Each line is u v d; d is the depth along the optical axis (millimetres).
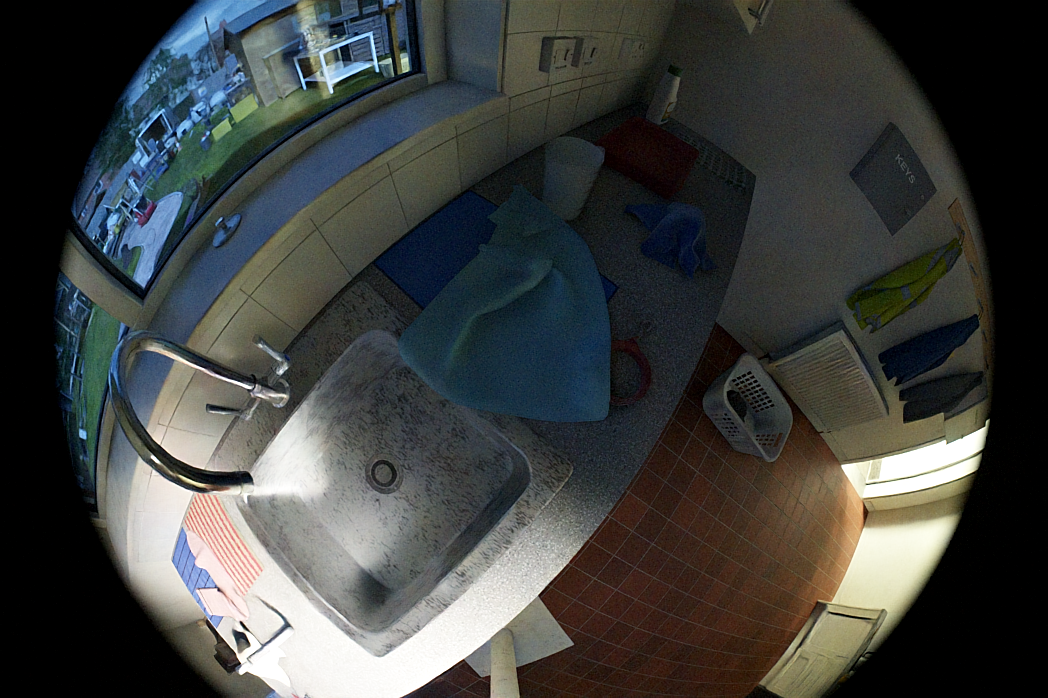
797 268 960
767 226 962
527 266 496
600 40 427
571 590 1005
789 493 1207
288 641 190
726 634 819
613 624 924
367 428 547
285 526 348
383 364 553
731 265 593
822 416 1202
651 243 548
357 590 349
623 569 1055
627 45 513
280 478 414
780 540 1079
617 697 662
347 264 449
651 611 951
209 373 222
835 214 637
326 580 313
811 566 948
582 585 1017
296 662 164
